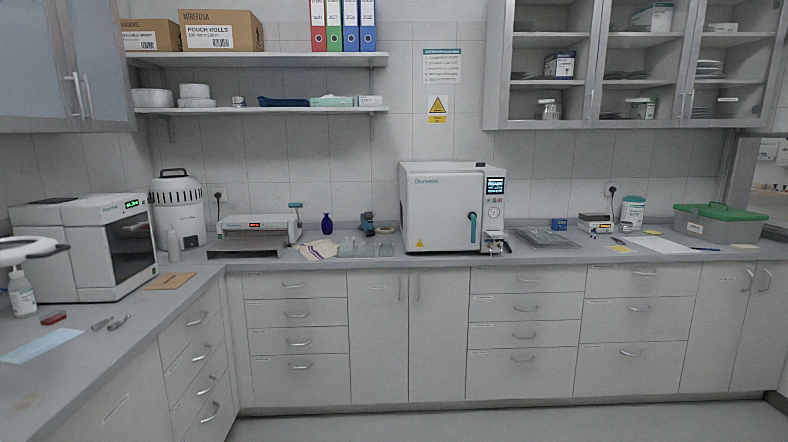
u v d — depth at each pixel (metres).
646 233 2.202
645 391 2.019
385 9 2.095
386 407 2.052
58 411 0.824
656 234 2.168
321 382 1.933
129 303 1.347
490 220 1.777
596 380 1.992
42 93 1.145
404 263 1.782
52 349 1.061
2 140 1.337
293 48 2.123
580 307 1.891
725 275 1.881
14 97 1.056
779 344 1.984
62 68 1.212
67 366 0.982
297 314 1.843
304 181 2.295
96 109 1.366
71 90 1.246
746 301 1.919
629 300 1.893
